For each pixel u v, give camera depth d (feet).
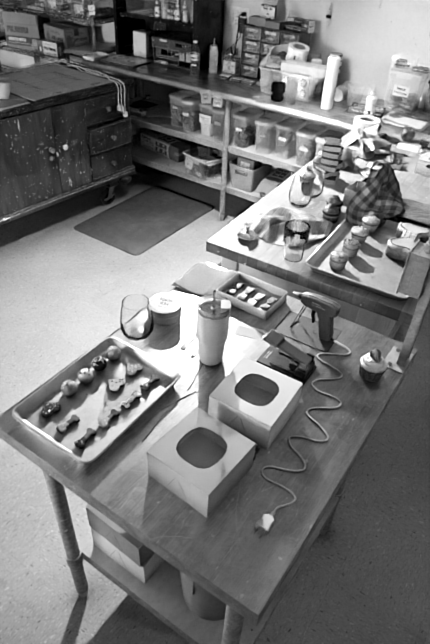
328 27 10.642
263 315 4.805
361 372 4.277
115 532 4.666
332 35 10.677
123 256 11.071
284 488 3.437
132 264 10.847
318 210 6.478
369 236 6.014
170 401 4.004
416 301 5.062
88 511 4.832
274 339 4.244
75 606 5.579
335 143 6.836
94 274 10.503
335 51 10.805
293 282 5.433
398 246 5.542
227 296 4.951
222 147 11.474
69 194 11.407
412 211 6.452
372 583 5.916
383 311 5.039
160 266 10.834
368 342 4.652
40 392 3.934
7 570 5.842
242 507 3.328
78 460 3.453
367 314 5.420
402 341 9.301
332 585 5.882
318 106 10.060
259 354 4.465
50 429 3.736
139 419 3.853
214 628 4.658
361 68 10.681
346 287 5.193
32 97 10.027
